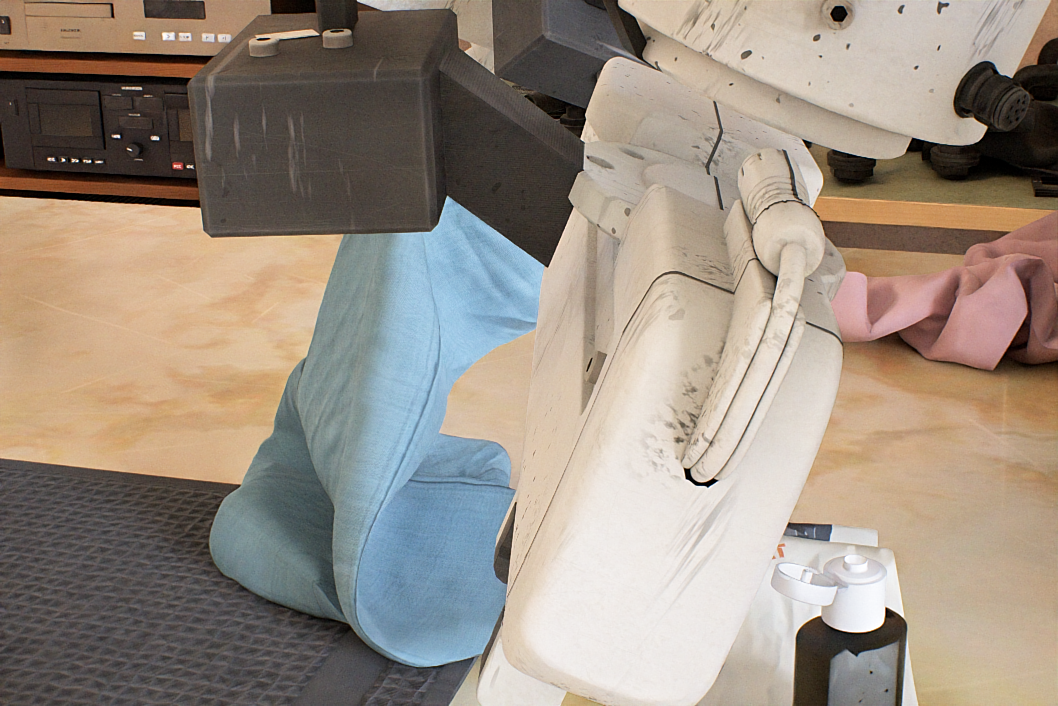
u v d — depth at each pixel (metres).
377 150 0.323
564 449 0.303
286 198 0.327
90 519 0.829
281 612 0.739
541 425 0.346
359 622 0.684
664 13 0.310
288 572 0.732
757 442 0.274
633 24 0.325
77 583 0.767
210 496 0.851
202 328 1.095
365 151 0.323
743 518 0.276
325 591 0.713
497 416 0.948
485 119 0.340
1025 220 1.758
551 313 0.408
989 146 1.868
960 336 0.983
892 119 0.309
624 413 0.273
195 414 0.959
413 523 0.794
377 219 0.328
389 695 0.674
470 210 0.347
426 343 0.706
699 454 0.268
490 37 0.682
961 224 1.779
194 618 0.735
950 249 2.525
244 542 0.755
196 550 0.796
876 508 0.830
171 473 0.885
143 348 1.062
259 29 0.363
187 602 0.749
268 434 0.931
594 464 0.275
